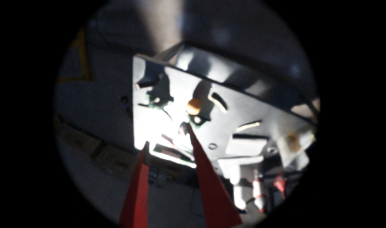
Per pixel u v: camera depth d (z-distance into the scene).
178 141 0.740
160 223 2.380
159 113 0.623
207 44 1.123
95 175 2.715
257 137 0.577
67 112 2.502
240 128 0.556
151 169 2.694
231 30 1.004
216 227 0.057
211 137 0.654
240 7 0.873
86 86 1.815
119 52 1.347
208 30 1.045
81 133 2.707
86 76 1.567
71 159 2.744
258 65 1.134
